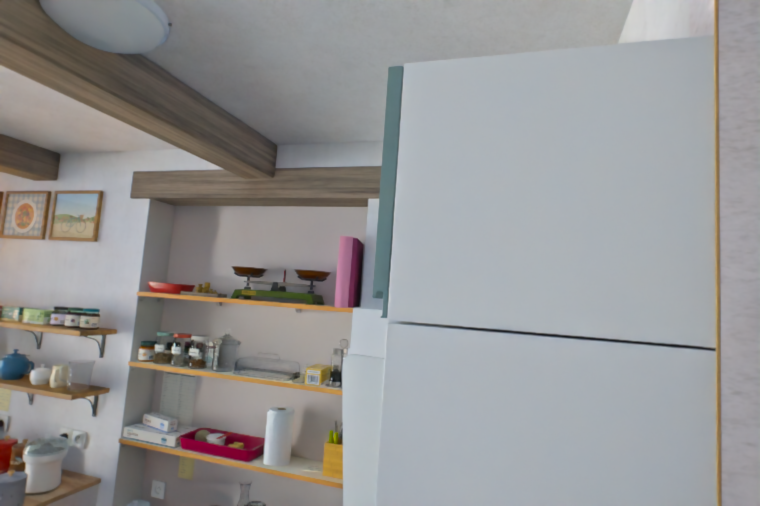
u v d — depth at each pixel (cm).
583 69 57.8
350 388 73.3
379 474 59.5
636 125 55.2
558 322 55.2
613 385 52.7
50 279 248.6
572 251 55.7
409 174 63.1
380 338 175.6
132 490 230.9
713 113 52.9
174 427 221.6
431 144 62.6
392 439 59.5
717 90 52.7
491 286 58.1
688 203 52.6
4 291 257.9
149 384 239.1
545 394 54.7
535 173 58.1
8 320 235.6
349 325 213.7
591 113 56.9
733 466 48.2
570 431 53.5
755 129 51.2
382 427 60.1
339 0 106.9
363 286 194.9
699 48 54.2
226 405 227.9
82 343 236.8
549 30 112.8
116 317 232.2
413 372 59.7
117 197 241.3
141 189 235.5
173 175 230.4
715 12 53.8
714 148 52.5
